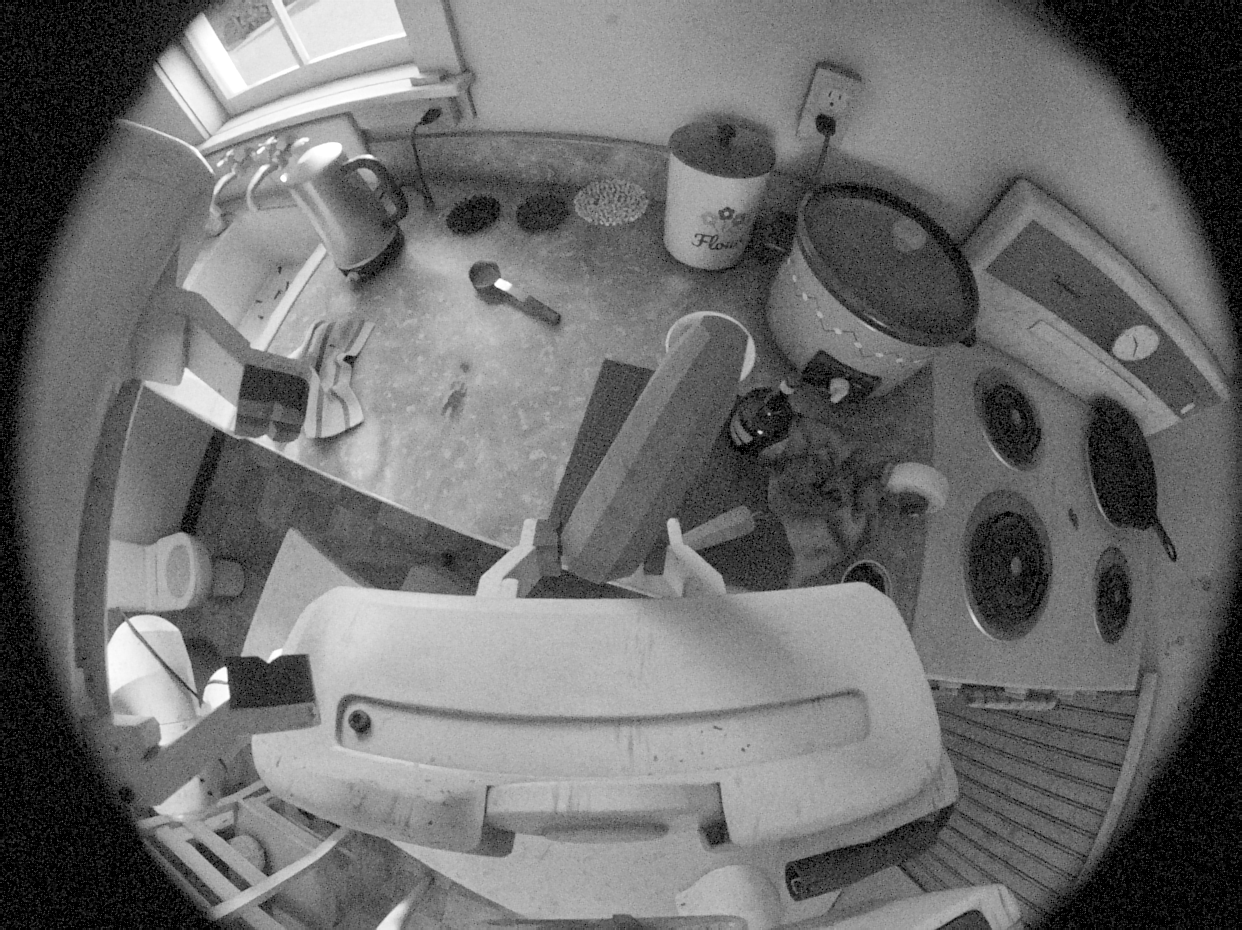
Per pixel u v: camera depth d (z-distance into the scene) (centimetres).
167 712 21.7
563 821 6.5
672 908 44.1
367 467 49.8
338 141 55.2
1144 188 20.0
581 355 54.0
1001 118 27.5
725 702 9.3
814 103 36.1
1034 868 36.9
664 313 55.8
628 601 12.0
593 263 58.6
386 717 8.4
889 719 8.4
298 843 64.8
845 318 38.2
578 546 13.2
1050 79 18.7
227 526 136.6
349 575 61.3
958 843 63.9
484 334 55.2
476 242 60.5
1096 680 38.4
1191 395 32.2
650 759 8.2
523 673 9.8
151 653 23.0
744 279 57.7
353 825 5.6
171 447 114.7
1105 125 18.0
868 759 7.6
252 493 141.2
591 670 10.0
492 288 56.0
